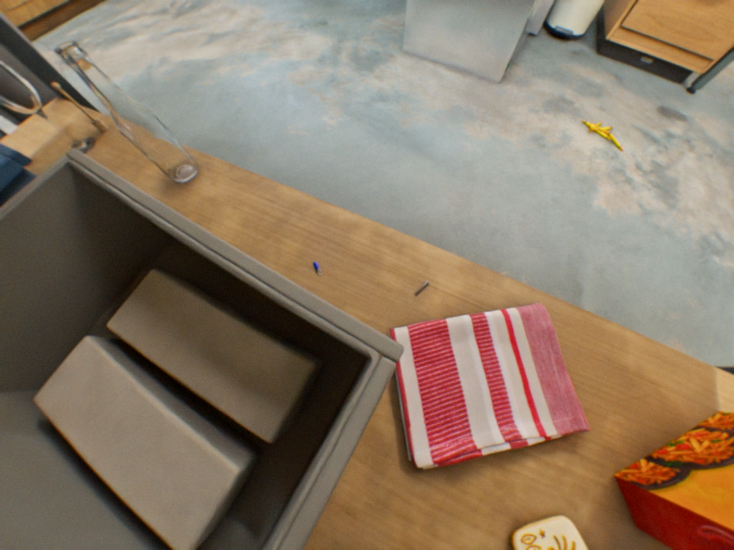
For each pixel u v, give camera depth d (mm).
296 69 917
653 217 666
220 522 232
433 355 305
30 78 521
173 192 417
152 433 221
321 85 875
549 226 644
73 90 542
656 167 751
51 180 220
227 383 242
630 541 235
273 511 244
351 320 167
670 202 692
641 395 297
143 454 214
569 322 337
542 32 1102
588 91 909
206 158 450
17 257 219
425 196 675
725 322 542
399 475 264
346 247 378
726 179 744
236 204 408
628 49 974
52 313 265
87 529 187
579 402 278
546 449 275
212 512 199
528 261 601
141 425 224
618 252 617
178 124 787
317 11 1131
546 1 947
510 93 880
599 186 707
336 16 1109
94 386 236
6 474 184
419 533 243
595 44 1081
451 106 837
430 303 345
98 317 317
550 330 310
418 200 669
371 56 960
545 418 277
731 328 536
